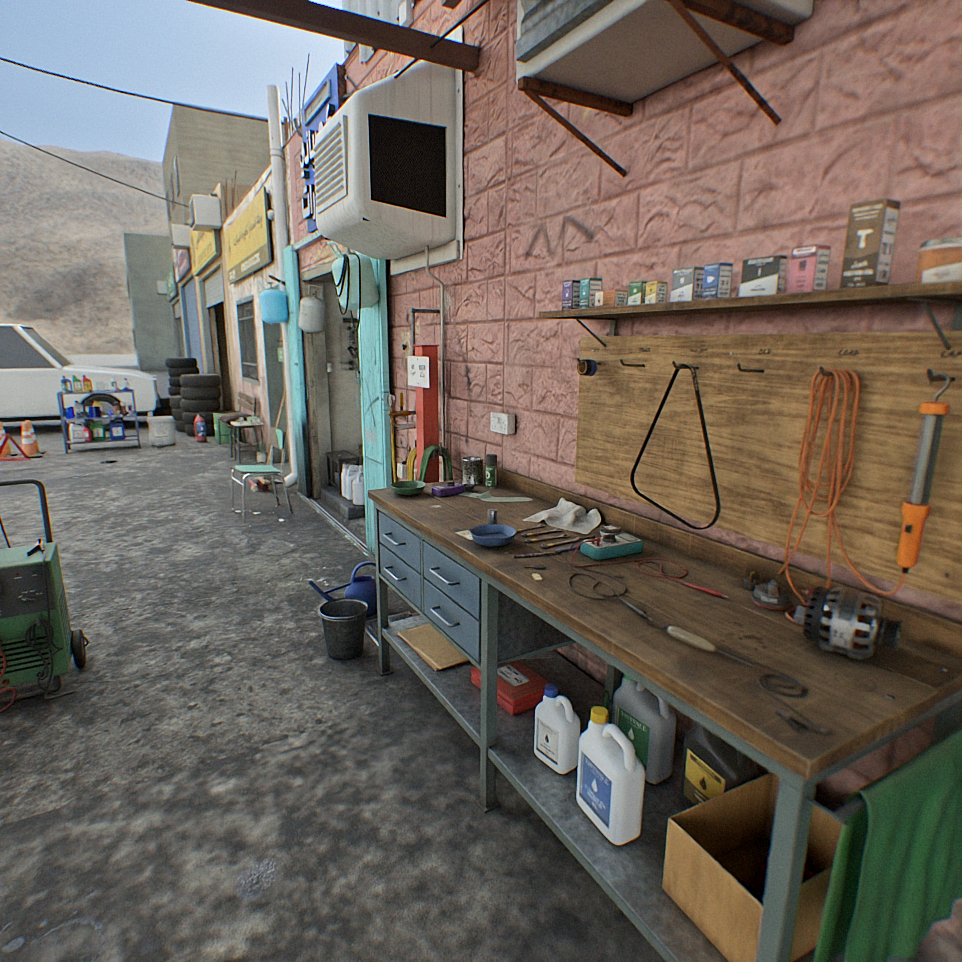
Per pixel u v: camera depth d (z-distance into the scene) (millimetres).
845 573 1471
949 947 1349
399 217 2804
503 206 2580
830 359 1393
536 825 1930
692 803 1662
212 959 1509
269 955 1520
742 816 1531
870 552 1362
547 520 2160
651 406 1893
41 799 2033
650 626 1378
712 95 1646
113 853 1819
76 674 2801
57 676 2645
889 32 1265
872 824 948
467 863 1787
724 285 1494
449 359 3169
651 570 1720
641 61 1603
